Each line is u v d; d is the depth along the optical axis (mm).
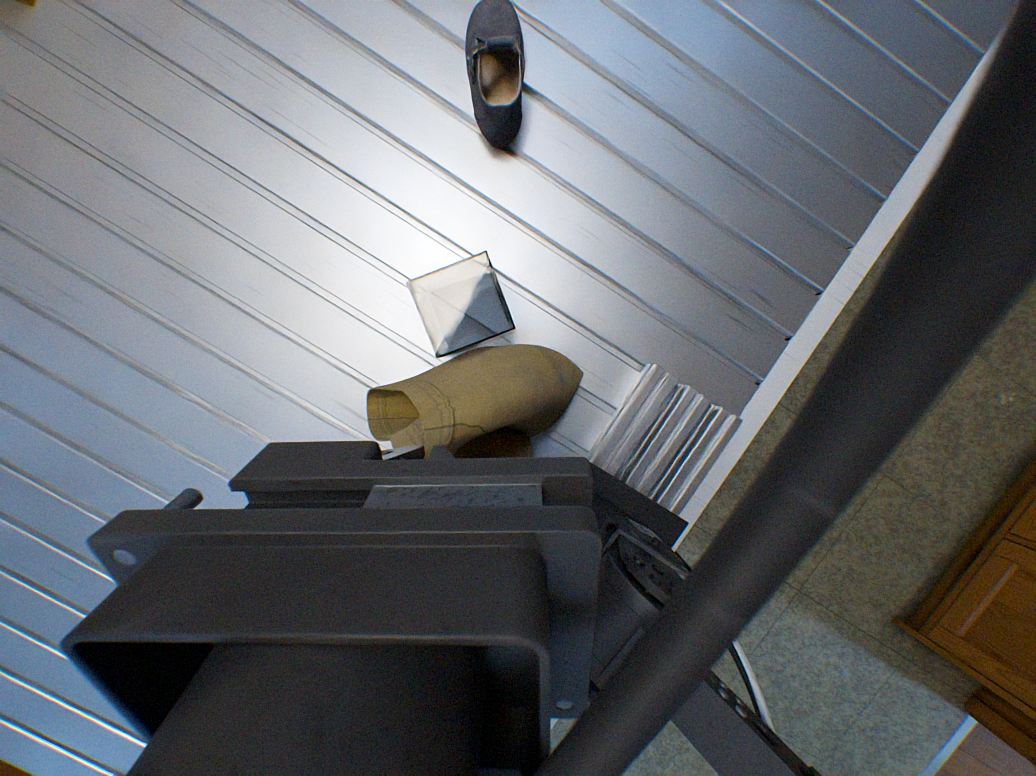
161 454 444
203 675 64
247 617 65
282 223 420
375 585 70
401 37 403
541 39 406
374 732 56
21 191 410
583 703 102
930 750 1314
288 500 100
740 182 426
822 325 448
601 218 427
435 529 76
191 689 63
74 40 396
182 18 396
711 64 412
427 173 418
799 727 1293
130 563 82
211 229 420
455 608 65
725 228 439
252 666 61
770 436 1183
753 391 451
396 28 402
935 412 1187
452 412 198
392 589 69
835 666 1272
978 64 419
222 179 414
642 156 421
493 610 65
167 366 433
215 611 66
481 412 209
